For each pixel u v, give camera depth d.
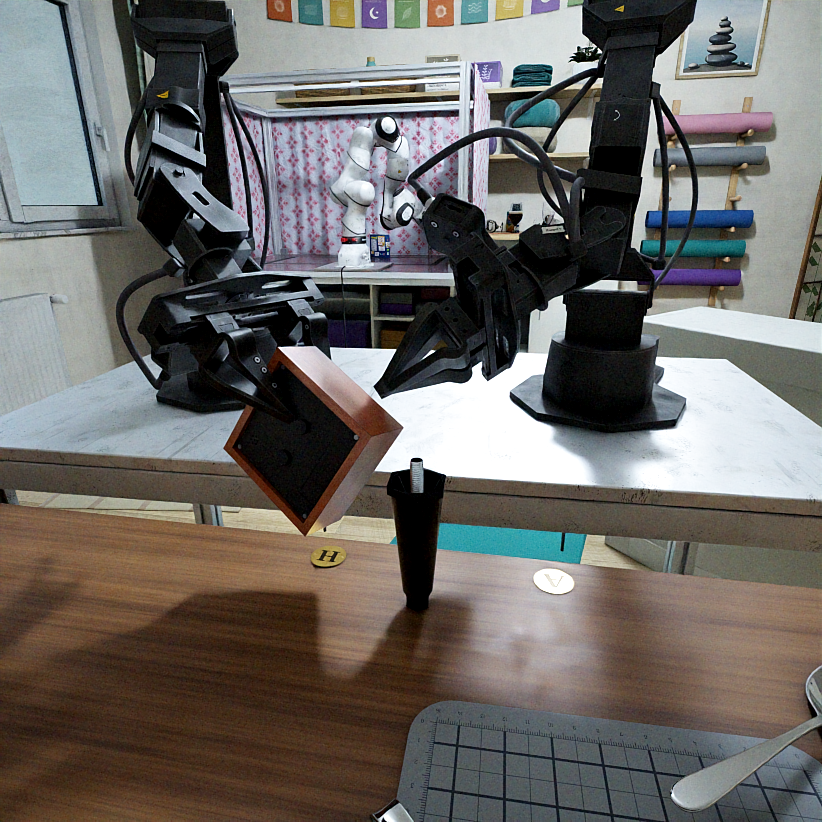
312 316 0.445
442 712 0.320
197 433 0.630
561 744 0.301
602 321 0.668
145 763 0.296
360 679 0.347
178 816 0.270
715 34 3.244
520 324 3.691
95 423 0.663
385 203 2.784
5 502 0.658
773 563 1.426
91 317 3.135
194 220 0.436
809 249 3.001
